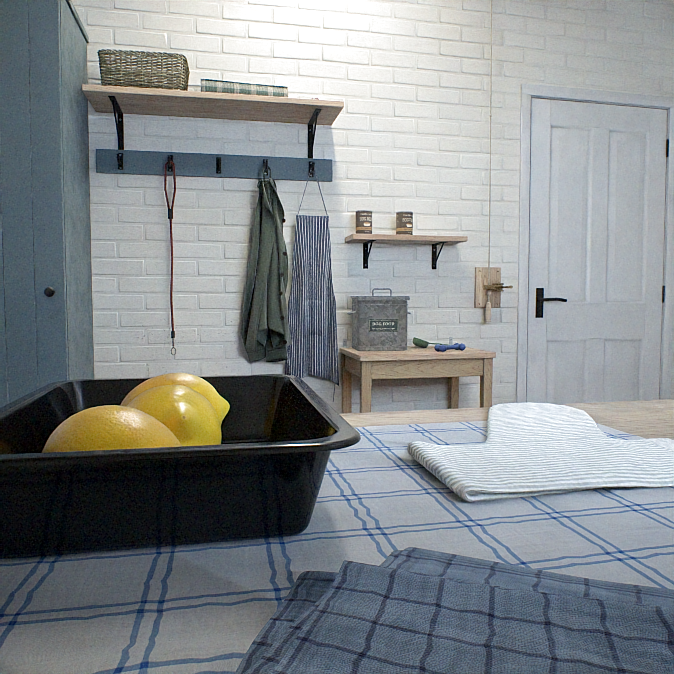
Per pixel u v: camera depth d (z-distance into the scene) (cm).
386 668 15.1
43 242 197.9
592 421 48.5
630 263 297.0
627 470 33.4
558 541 25.3
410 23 265.3
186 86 235.9
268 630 17.4
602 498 30.8
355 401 270.9
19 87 193.4
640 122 293.0
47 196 197.3
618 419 51.6
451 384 273.7
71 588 21.2
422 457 35.5
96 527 23.3
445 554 23.6
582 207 289.6
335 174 262.6
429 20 267.2
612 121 289.7
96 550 23.8
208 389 38.5
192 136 248.9
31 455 21.3
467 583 19.5
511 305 284.1
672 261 299.8
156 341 250.9
